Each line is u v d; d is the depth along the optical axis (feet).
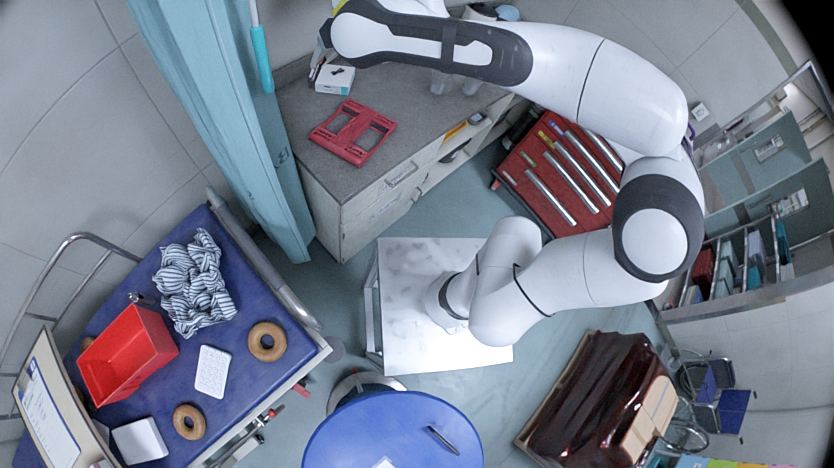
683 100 0.488
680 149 0.660
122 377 2.069
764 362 2.829
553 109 0.844
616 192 3.559
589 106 0.701
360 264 5.369
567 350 5.574
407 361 2.647
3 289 1.164
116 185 2.048
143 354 2.171
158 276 2.088
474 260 1.971
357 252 5.054
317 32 2.465
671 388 3.614
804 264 2.136
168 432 2.052
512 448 4.966
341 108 2.785
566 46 0.630
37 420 1.214
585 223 4.566
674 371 5.970
